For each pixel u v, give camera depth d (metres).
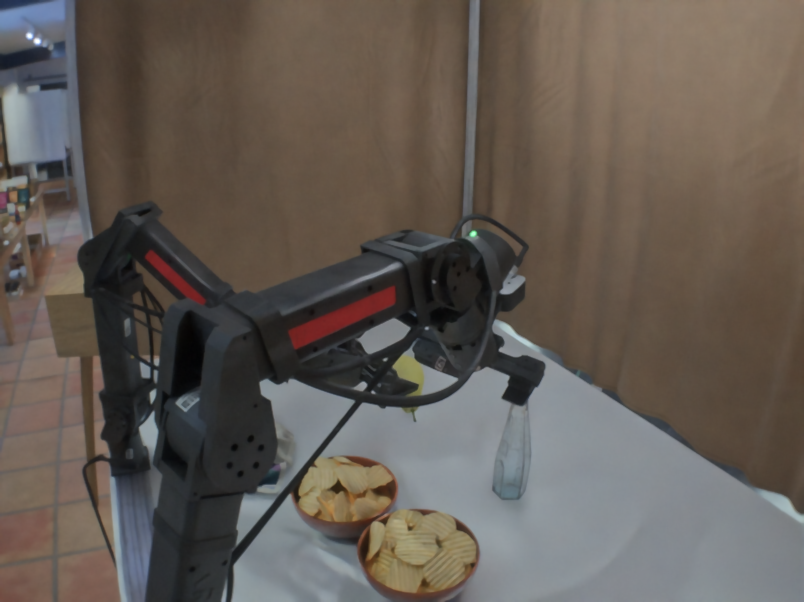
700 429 0.982
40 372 2.947
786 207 0.782
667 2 0.886
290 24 1.220
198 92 1.185
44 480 2.083
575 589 0.705
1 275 3.116
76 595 1.559
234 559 0.465
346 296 0.440
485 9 1.383
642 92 1.003
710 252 0.937
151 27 1.076
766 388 0.866
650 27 0.950
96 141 1.109
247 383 0.367
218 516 0.394
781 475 0.841
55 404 2.645
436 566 0.667
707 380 0.963
